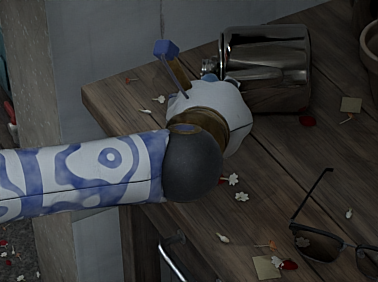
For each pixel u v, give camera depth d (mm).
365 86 1378
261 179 1273
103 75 1515
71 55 1472
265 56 1287
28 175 939
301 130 1330
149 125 1373
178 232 1338
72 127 1553
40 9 1430
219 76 1313
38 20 1457
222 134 1053
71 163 954
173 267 1296
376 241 1178
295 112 1357
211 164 984
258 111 1331
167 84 1432
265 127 1343
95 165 958
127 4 1455
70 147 968
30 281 2208
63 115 1532
